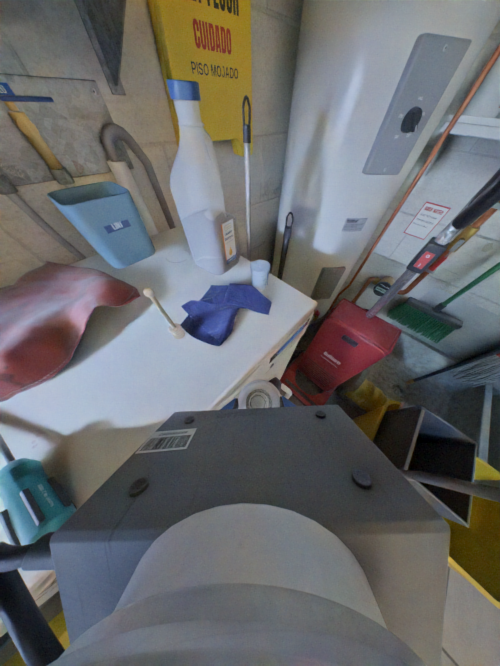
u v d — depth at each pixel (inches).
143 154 15.25
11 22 9.41
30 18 9.68
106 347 10.85
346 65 14.56
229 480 2.26
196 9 12.42
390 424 24.92
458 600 25.82
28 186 12.69
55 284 13.43
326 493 2.02
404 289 37.83
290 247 29.96
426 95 14.66
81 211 11.38
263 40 17.60
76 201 13.17
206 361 10.63
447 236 13.93
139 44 12.62
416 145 18.31
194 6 12.28
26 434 8.06
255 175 26.13
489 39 18.18
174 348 11.04
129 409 8.88
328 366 30.65
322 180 20.82
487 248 26.59
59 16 10.18
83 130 12.93
